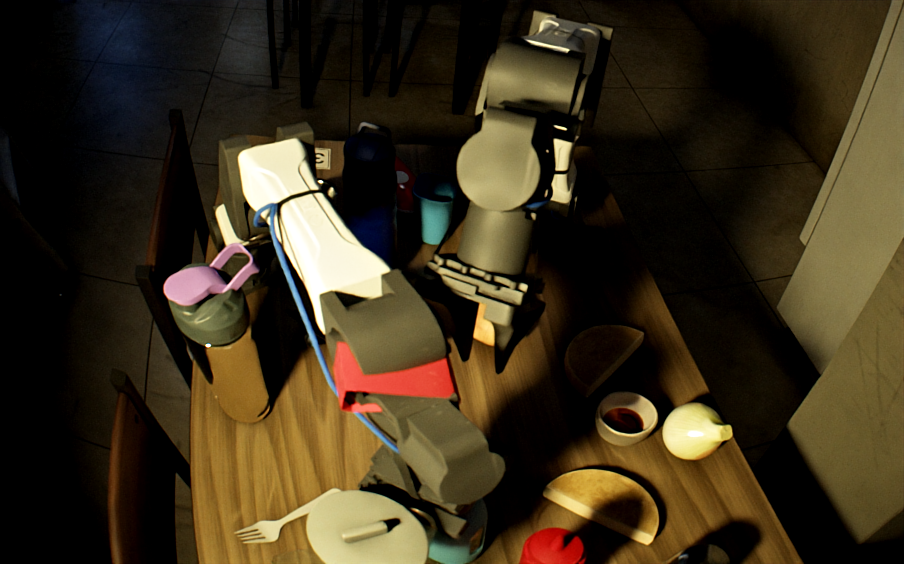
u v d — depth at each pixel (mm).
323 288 419
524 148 471
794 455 979
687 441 696
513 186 464
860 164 1610
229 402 577
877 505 757
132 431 436
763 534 611
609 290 1002
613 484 646
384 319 409
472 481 375
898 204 1465
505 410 754
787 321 1810
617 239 1117
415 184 991
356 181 802
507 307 474
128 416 440
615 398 757
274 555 441
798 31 2976
